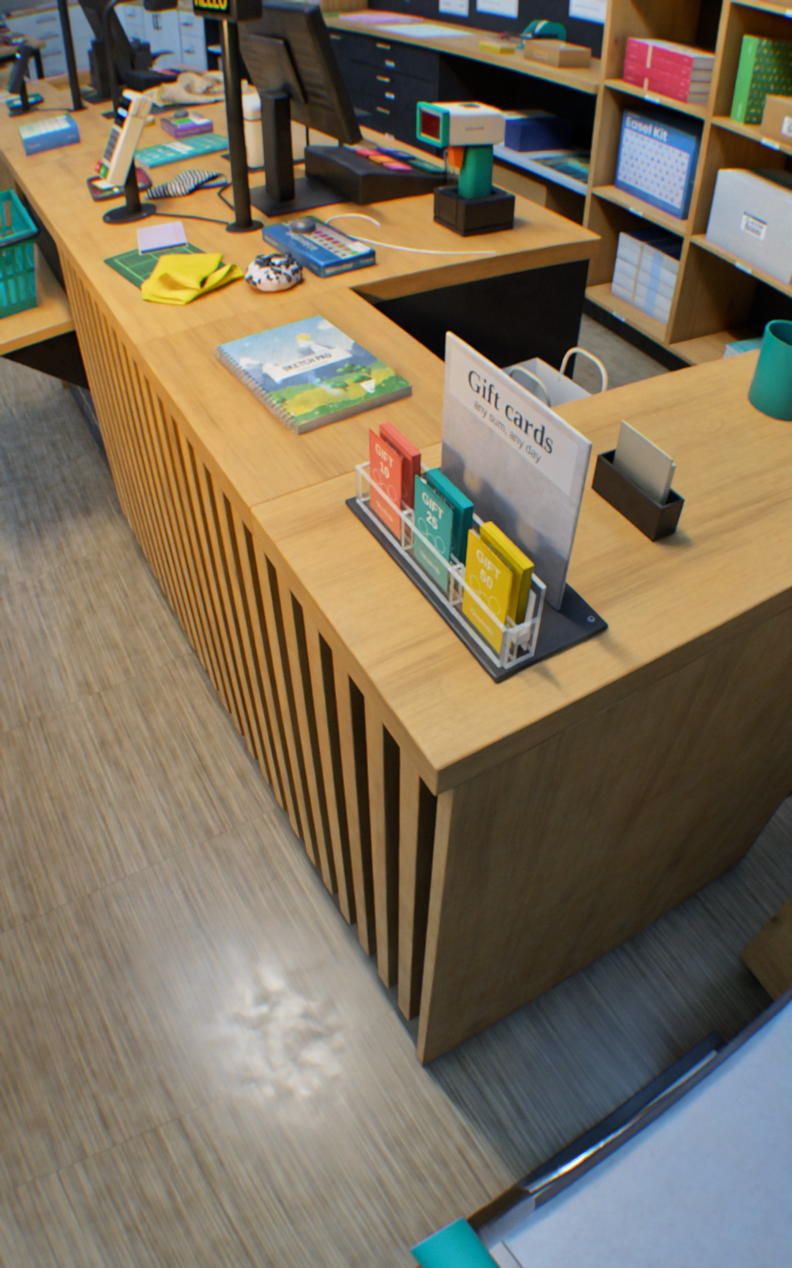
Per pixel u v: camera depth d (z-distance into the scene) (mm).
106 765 1655
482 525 606
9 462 2345
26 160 1650
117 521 2154
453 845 686
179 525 1309
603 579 703
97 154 1621
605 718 673
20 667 1821
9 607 1946
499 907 872
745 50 1814
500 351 1297
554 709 613
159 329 998
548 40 2686
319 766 1064
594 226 2691
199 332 989
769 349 838
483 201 1167
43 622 1913
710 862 1348
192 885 1489
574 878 949
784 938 1171
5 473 2308
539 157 2863
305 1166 1169
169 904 1462
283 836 1561
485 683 628
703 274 2447
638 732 735
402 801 752
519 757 635
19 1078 1230
